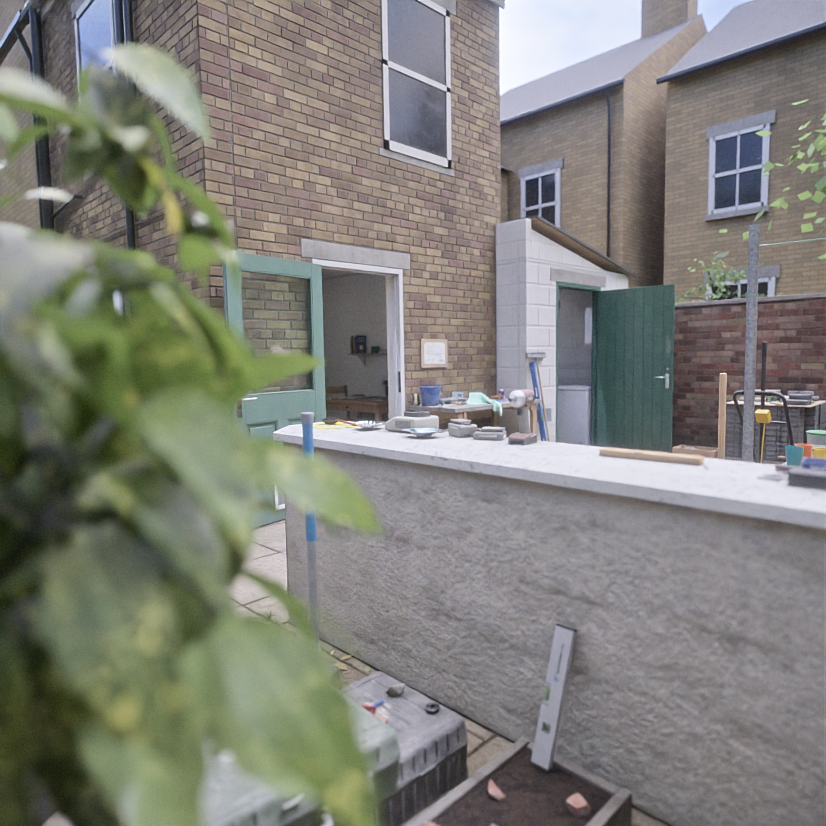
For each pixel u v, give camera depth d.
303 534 2.811
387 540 2.395
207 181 4.353
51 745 0.542
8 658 0.475
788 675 1.415
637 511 1.648
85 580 0.438
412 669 2.341
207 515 0.476
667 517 1.591
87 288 0.523
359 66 5.260
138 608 0.421
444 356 6.180
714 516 1.507
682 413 7.704
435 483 2.182
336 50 5.085
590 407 7.912
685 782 1.606
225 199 4.452
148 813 0.424
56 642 0.404
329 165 5.087
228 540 0.650
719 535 1.501
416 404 5.827
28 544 0.521
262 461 0.466
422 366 5.963
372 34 5.341
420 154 5.806
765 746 1.462
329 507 0.661
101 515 0.604
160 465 0.544
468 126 6.297
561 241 7.037
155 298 0.846
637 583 1.663
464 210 6.316
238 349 0.652
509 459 1.957
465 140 6.269
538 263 6.608
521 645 1.962
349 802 0.429
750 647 1.471
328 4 5.004
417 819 1.557
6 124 0.769
